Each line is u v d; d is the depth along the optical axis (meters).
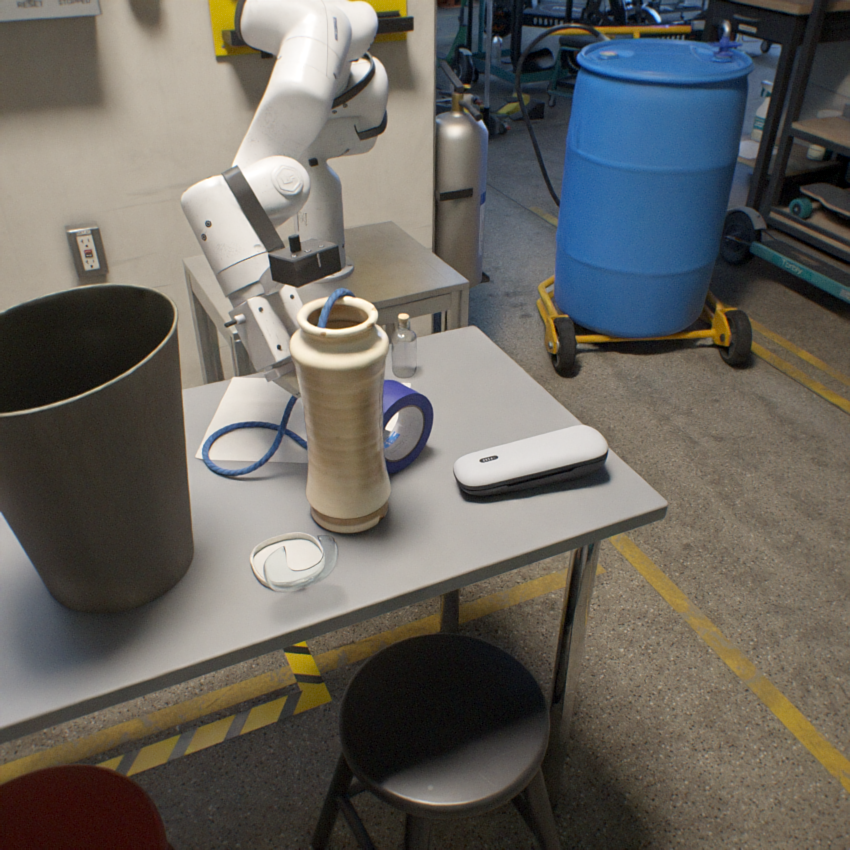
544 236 3.732
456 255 2.517
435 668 1.247
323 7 1.121
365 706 1.191
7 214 1.959
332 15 1.122
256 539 1.041
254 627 0.926
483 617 1.923
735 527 2.176
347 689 1.214
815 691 1.761
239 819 1.528
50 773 1.103
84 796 1.079
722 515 2.214
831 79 3.983
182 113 2.004
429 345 1.434
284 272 0.934
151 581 0.937
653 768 1.615
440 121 2.343
